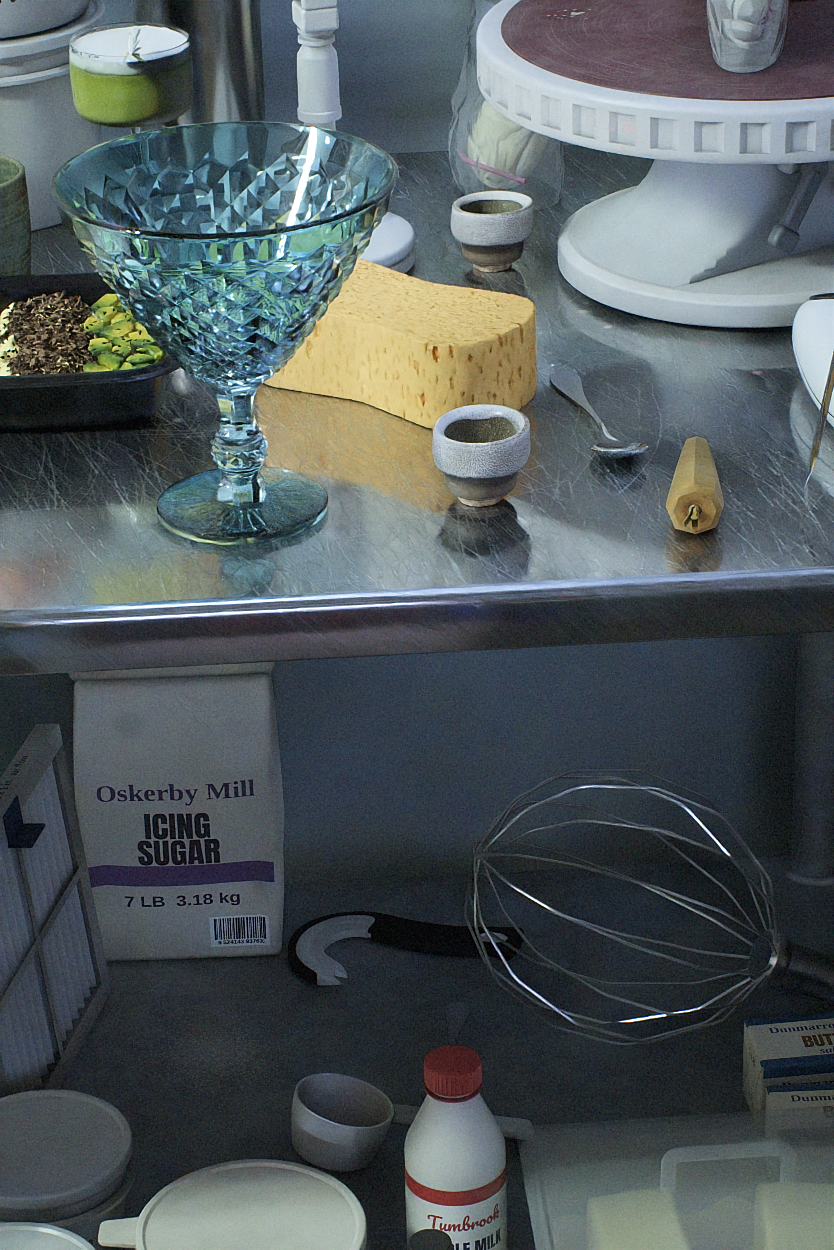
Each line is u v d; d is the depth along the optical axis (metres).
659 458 1.923
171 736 2.516
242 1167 2.170
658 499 1.871
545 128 2.041
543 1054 2.461
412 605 1.771
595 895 2.664
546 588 1.775
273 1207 2.130
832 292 2.093
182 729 2.516
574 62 2.060
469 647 1.785
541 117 2.042
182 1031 2.501
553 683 2.769
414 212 2.322
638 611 1.782
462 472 1.843
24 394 1.961
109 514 1.872
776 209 2.123
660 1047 2.465
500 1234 2.166
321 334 2.002
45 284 2.100
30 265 2.192
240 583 1.786
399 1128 2.380
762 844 2.856
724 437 1.948
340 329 1.995
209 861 2.551
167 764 2.518
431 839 2.831
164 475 1.919
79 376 1.947
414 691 2.763
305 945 2.590
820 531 1.827
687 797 2.829
